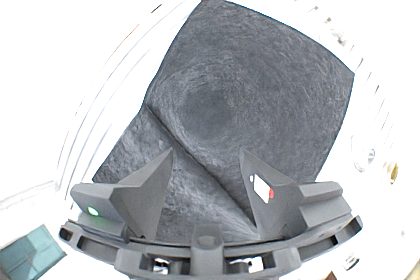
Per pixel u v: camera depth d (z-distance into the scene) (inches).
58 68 5.44
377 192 7.66
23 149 5.36
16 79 2.67
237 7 7.43
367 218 8.01
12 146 4.05
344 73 7.10
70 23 3.95
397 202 7.26
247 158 4.15
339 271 8.93
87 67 7.71
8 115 3.00
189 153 8.38
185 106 7.29
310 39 7.14
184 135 7.70
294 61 7.52
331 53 6.98
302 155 8.12
